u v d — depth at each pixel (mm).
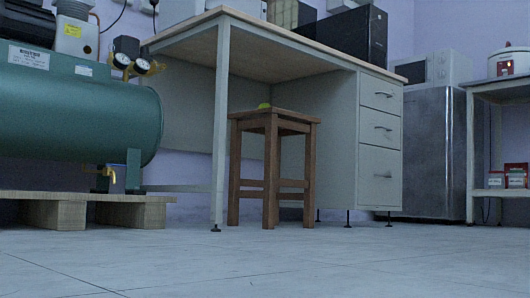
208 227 1735
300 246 1085
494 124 3141
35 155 1401
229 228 1715
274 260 804
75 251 839
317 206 2177
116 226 1610
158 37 1819
